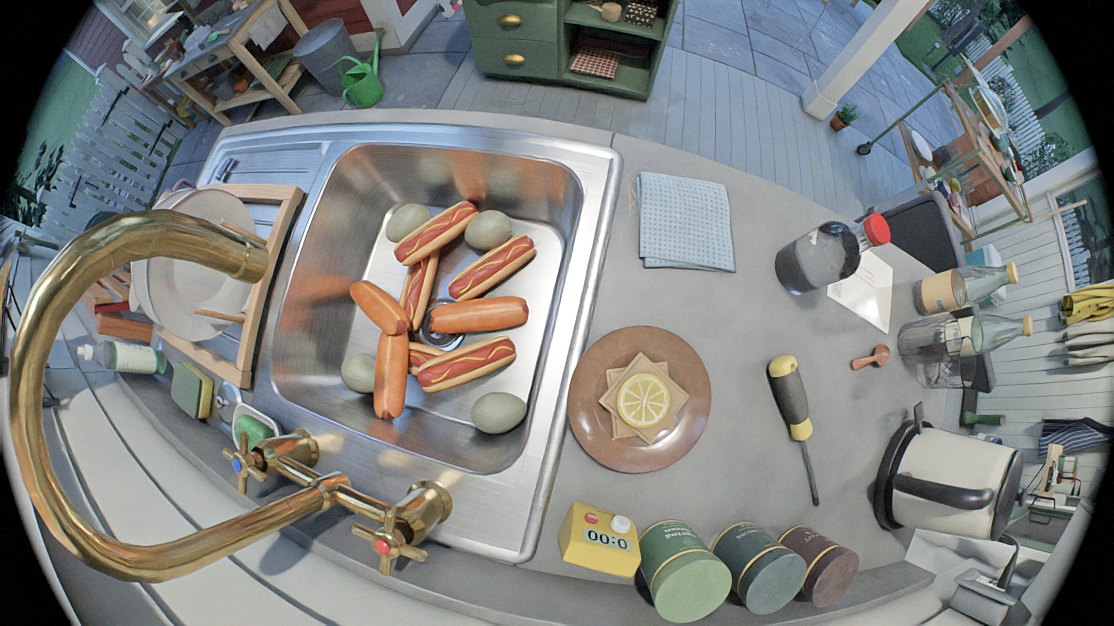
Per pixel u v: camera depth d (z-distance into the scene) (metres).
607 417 0.342
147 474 0.180
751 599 0.227
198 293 0.274
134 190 1.150
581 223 0.372
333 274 0.457
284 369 0.382
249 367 0.350
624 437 0.338
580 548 0.265
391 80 1.438
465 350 0.466
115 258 0.056
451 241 0.540
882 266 0.369
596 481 0.341
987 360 0.338
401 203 0.548
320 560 0.242
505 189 0.466
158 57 0.723
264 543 0.221
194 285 0.265
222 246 0.120
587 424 0.335
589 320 0.358
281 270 0.369
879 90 1.497
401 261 0.471
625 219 0.376
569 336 0.357
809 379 0.352
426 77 1.433
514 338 0.520
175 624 0.068
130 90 0.679
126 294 0.362
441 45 1.468
